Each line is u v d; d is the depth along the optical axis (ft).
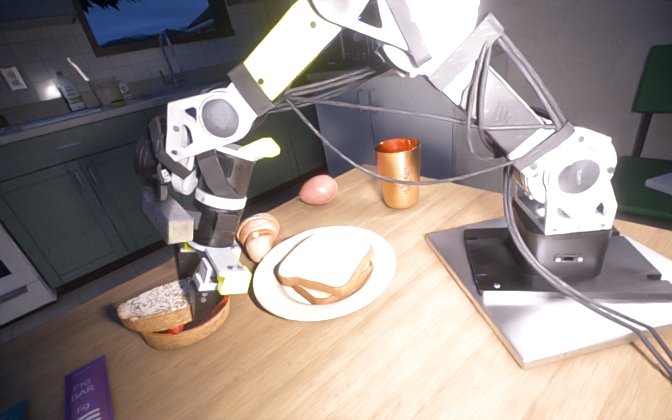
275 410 1.005
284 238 1.894
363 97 5.567
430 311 1.236
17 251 5.370
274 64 0.937
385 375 1.042
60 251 5.826
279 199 8.431
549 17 4.404
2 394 1.249
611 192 1.013
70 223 5.814
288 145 8.258
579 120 4.636
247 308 1.429
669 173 3.415
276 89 0.970
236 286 1.125
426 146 4.998
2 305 5.446
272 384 1.084
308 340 1.217
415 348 1.108
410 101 4.872
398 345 1.130
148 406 1.094
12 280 5.420
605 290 1.092
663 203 3.110
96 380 1.172
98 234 6.131
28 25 5.977
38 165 5.343
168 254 6.939
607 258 1.216
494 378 0.972
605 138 0.988
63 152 5.502
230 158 1.132
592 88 4.375
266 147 1.146
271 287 1.440
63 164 5.532
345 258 1.450
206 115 0.997
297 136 8.375
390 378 1.030
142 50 7.498
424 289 1.342
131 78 7.495
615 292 1.078
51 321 1.594
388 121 5.368
